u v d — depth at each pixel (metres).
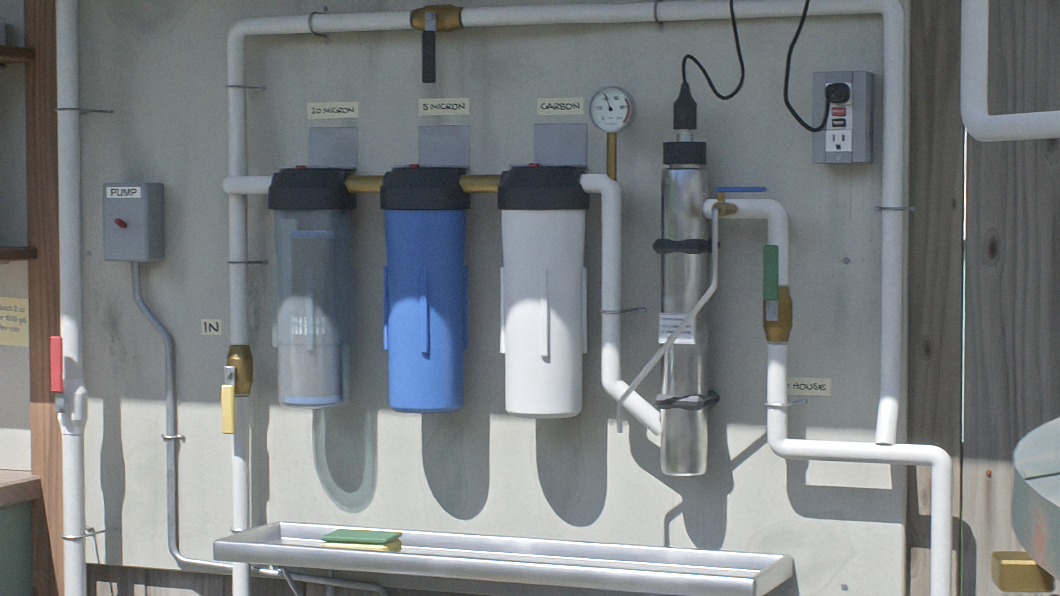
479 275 2.904
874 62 2.674
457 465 2.932
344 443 3.000
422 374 2.818
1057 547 1.188
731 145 2.753
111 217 3.071
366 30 2.909
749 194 2.747
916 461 2.616
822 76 2.651
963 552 2.688
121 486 3.151
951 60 2.659
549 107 2.849
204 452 3.092
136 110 3.106
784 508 2.751
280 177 2.891
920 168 2.682
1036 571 1.246
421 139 2.925
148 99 3.097
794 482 2.744
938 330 2.684
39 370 3.171
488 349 2.904
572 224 2.750
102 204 3.138
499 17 2.818
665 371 2.723
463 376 2.871
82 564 3.090
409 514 2.966
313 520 3.026
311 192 2.861
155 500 3.129
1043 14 2.613
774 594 2.763
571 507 2.869
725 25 2.747
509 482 2.903
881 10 2.642
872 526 2.707
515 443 2.896
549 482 2.879
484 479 2.917
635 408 2.748
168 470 3.099
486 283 2.900
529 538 2.885
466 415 2.923
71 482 3.075
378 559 2.775
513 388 2.772
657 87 2.788
